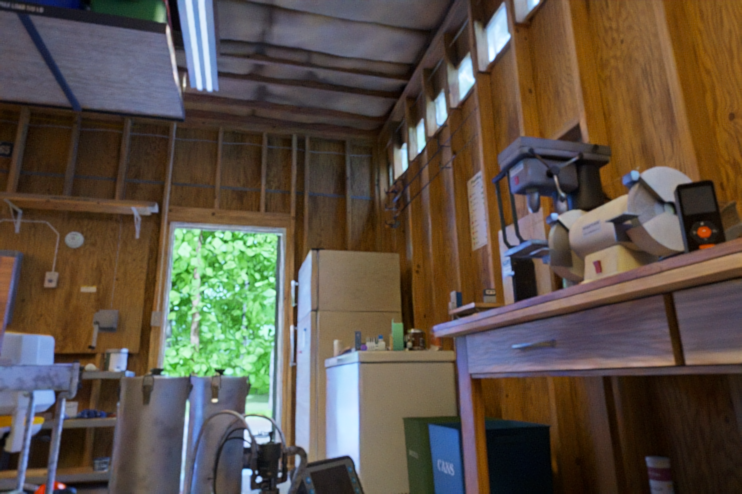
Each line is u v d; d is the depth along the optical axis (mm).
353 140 4917
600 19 1989
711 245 733
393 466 2409
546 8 2362
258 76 4062
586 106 1930
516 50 2455
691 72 1529
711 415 1447
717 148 1467
